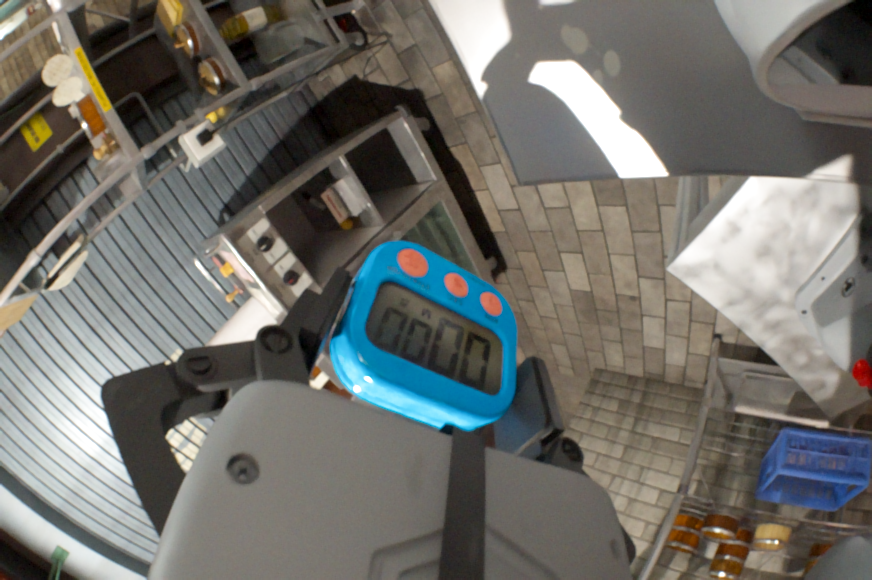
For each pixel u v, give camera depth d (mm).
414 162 1190
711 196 758
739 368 916
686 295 1038
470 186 1355
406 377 113
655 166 130
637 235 1030
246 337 999
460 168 1316
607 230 1098
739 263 287
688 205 381
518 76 141
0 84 389
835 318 178
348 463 53
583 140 145
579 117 138
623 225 1041
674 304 1103
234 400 54
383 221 1072
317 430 55
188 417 70
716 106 92
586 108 133
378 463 55
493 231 1468
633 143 130
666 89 103
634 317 1282
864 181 55
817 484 567
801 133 71
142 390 59
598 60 112
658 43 91
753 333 321
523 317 1780
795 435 619
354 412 62
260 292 880
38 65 500
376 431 61
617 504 1110
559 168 165
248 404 53
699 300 1011
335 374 973
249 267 771
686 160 118
